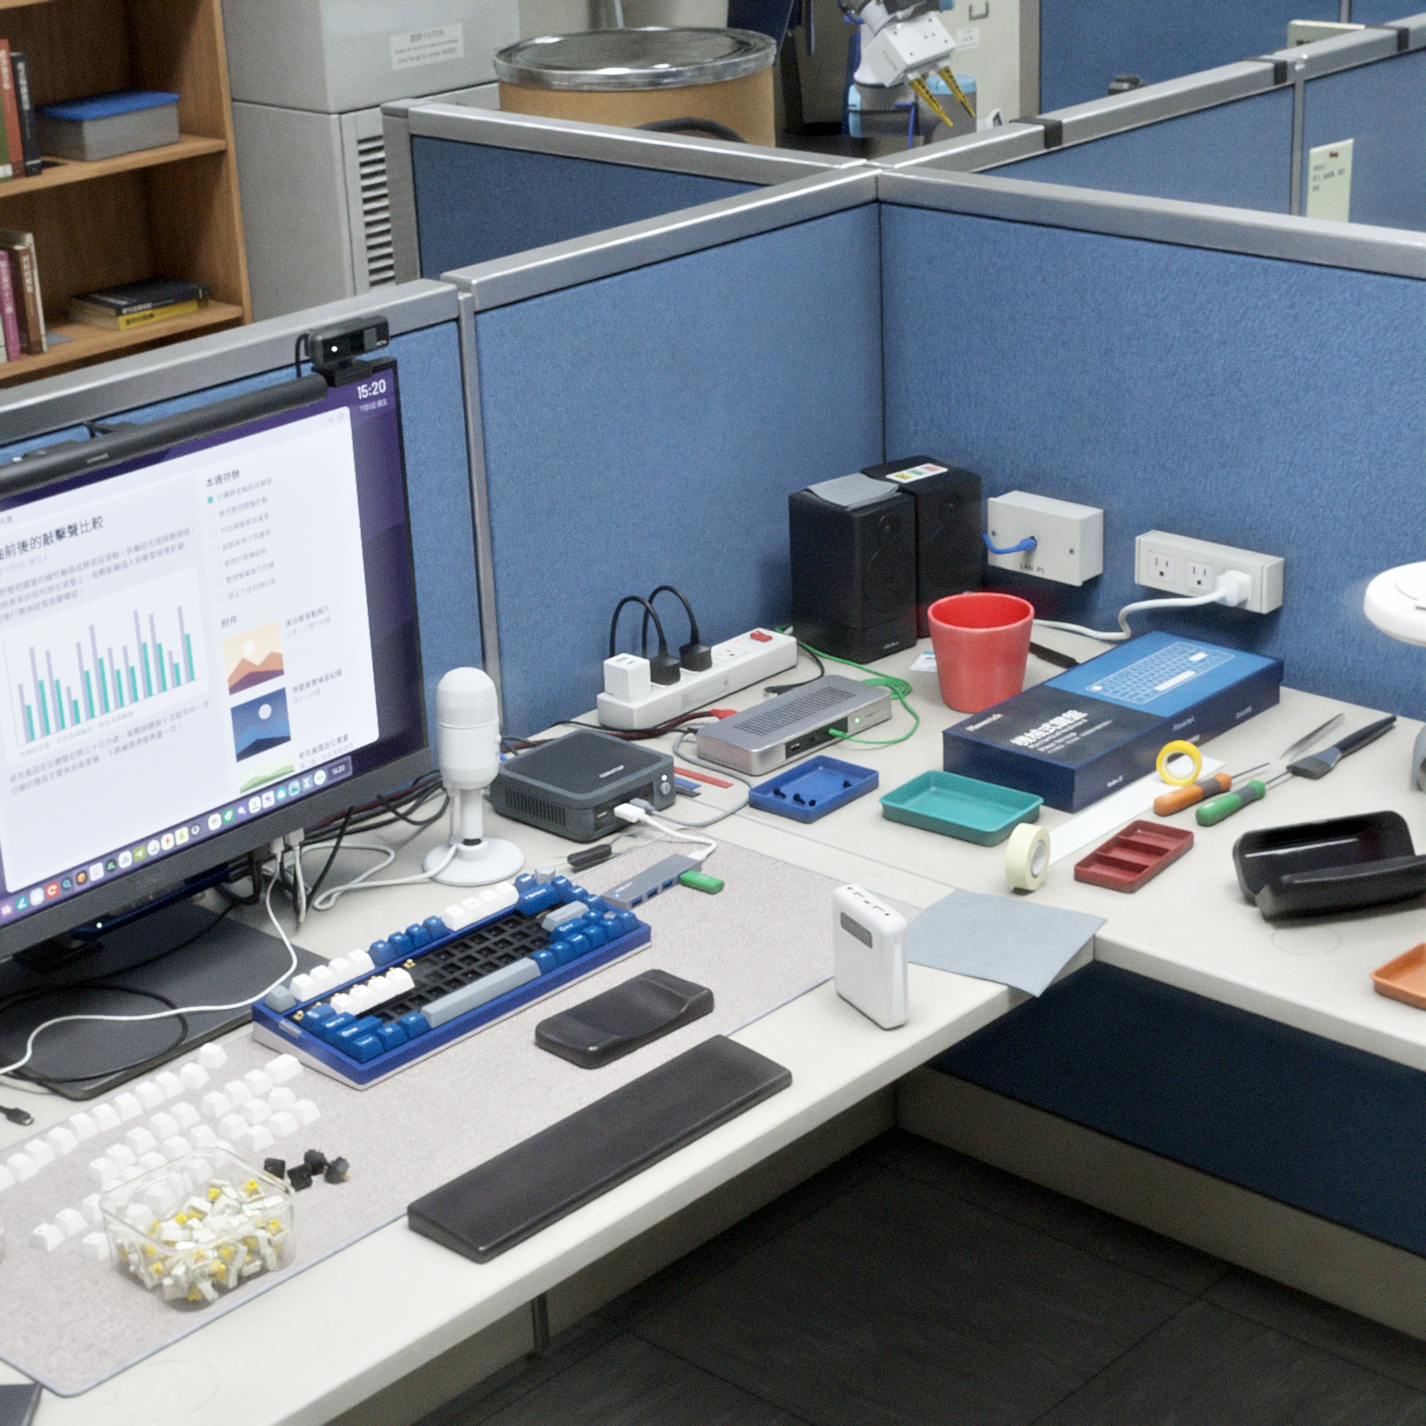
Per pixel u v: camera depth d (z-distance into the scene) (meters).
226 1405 1.845
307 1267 1.988
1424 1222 3.038
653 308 2.912
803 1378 3.110
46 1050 2.277
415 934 2.367
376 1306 1.943
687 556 3.035
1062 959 2.373
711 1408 3.067
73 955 2.419
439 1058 2.257
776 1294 3.263
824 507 2.993
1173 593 3.016
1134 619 3.061
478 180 3.556
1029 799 2.644
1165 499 2.986
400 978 2.305
